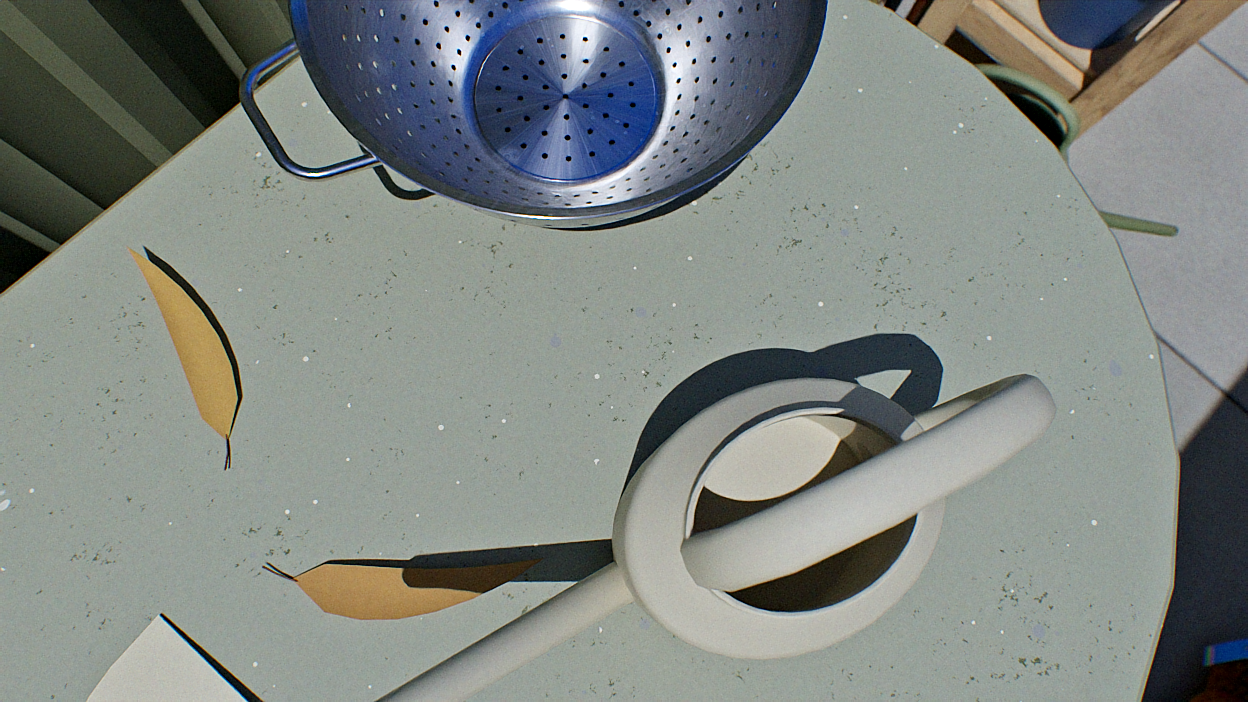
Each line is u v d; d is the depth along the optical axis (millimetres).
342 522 413
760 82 394
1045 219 464
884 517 235
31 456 416
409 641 400
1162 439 438
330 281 442
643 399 432
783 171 466
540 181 439
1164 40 1472
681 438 326
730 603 289
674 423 430
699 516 415
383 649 399
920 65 487
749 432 303
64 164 544
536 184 437
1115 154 1887
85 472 415
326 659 397
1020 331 447
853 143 471
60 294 438
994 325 448
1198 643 1633
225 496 414
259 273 442
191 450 419
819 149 470
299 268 444
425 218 453
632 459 424
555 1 462
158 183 456
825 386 331
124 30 483
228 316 436
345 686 394
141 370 428
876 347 443
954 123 477
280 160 325
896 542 363
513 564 397
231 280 441
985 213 463
